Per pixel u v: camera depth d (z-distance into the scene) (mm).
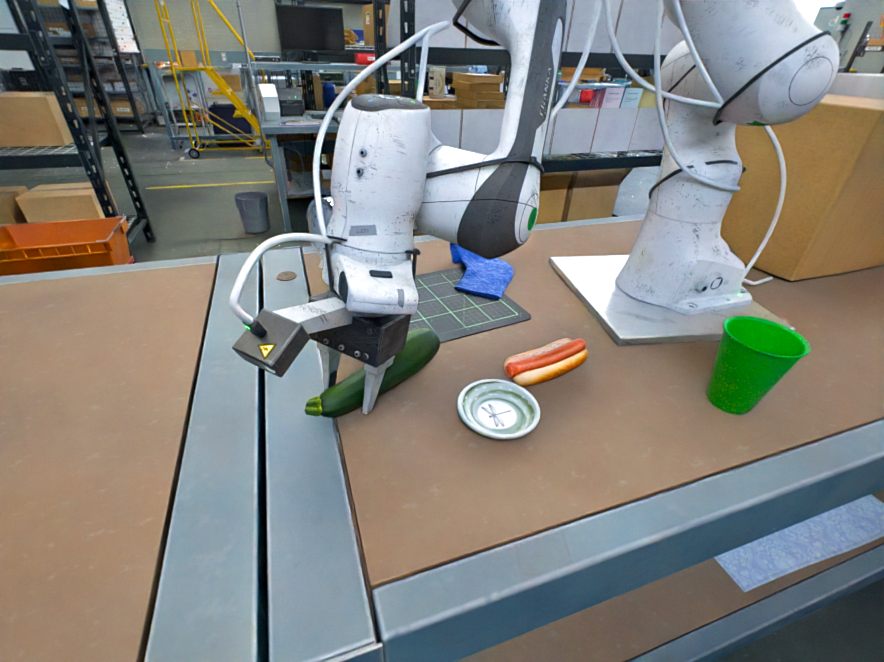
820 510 515
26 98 2296
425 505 409
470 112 2335
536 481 435
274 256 880
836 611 1162
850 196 747
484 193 395
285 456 454
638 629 847
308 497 414
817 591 918
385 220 383
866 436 501
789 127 785
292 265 847
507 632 392
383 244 390
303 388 545
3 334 623
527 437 484
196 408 510
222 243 3170
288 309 367
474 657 800
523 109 390
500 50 2075
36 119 2353
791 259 819
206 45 5291
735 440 489
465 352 617
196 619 324
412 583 350
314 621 325
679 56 620
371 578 351
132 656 302
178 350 602
